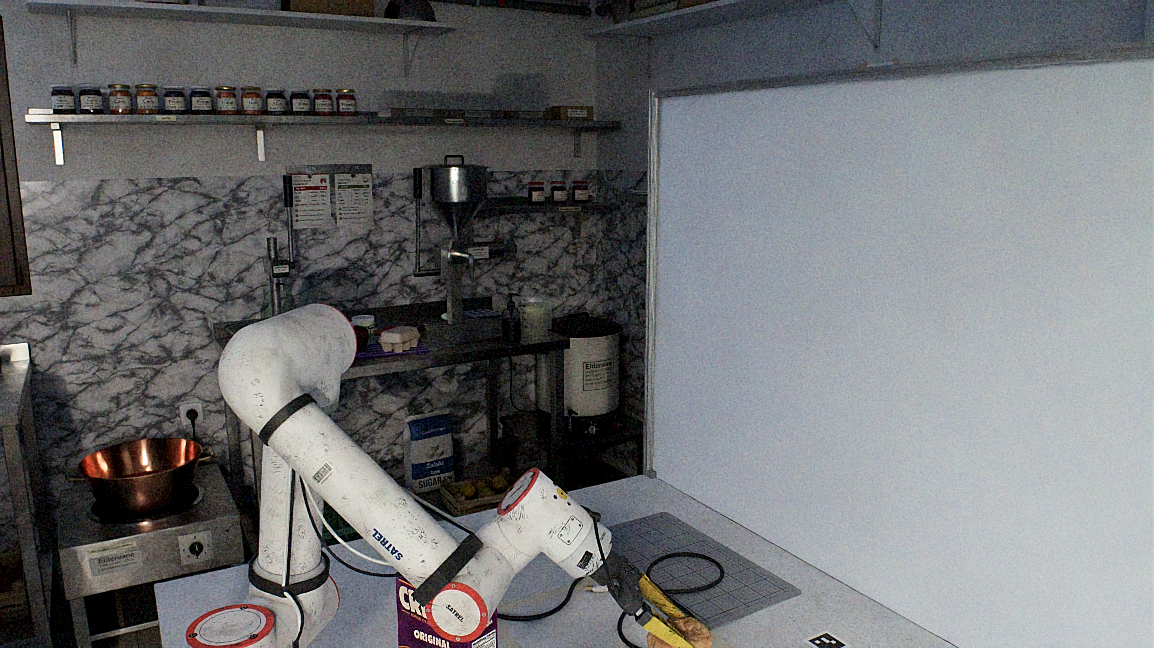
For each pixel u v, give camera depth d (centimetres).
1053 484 124.5
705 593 161.0
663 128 202.3
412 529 100.3
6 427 222.9
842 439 161.6
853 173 152.7
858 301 154.8
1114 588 117.4
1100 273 115.4
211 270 307.2
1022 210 124.7
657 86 340.7
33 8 254.4
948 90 133.7
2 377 255.2
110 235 287.6
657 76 340.0
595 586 161.8
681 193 198.7
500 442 384.8
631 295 372.5
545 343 305.8
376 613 154.3
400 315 346.4
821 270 162.2
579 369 345.8
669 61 332.2
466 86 347.5
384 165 335.1
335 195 326.7
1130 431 113.7
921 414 144.8
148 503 260.2
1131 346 112.6
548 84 367.1
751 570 169.8
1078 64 114.9
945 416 140.5
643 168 355.1
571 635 147.4
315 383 112.1
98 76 277.5
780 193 169.8
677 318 205.1
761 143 173.1
